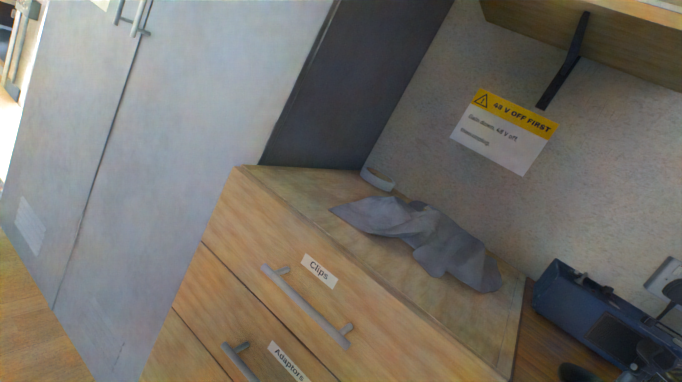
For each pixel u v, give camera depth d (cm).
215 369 65.1
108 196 97.8
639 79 80.0
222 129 76.1
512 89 92.5
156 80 87.0
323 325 48.5
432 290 54.8
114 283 96.8
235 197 62.2
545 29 79.6
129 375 93.8
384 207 69.6
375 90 91.1
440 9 93.9
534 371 47.3
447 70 100.6
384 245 61.9
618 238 82.1
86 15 102.5
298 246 55.7
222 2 75.8
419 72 104.5
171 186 84.6
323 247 53.5
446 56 100.7
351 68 77.7
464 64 98.3
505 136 93.2
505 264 89.2
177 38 83.0
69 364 109.9
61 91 110.1
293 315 56.3
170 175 84.8
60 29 110.0
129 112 92.7
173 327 70.8
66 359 110.7
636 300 80.6
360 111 91.2
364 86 85.9
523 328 58.4
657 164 78.6
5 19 314.7
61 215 110.8
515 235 92.5
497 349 47.8
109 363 98.1
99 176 100.0
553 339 60.3
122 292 95.0
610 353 61.7
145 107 89.3
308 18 65.1
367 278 50.0
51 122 113.4
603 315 62.1
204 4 78.5
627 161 81.2
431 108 102.9
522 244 91.7
